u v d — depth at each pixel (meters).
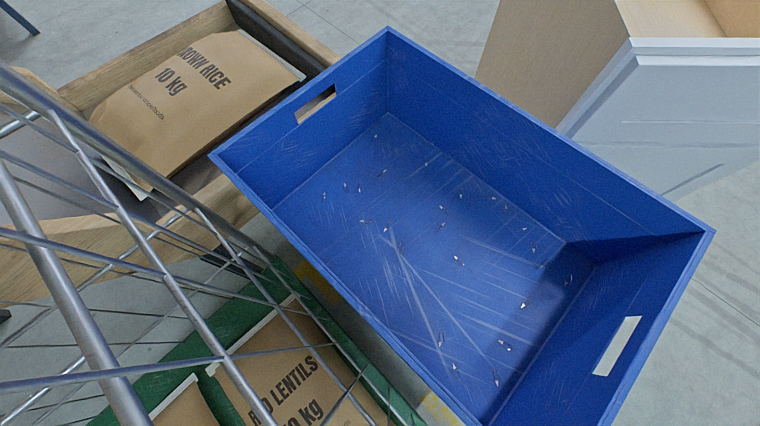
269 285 0.951
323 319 0.908
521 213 0.632
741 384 1.000
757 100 0.476
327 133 0.615
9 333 1.089
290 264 1.180
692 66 0.412
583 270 0.582
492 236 0.612
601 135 0.555
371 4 1.815
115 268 0.615
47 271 0.189
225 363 0.216
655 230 0.439
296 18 1.771
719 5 0.648
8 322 1.105
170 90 0.723
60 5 1.845
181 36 0.916
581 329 0.466
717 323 1.076
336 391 0.736
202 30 0.947
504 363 0.520
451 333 0.540
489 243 0.606
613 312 0.427
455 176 0.669
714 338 1.057
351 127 0.668
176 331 1.086
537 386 0.453
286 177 0.608
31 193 0.598
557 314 0.551
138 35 1.727
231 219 0.782
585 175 0.460
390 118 0.737
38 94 0.302
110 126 0.708
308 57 0.795
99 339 0.175
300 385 0.730
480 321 0.547
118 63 0.851
